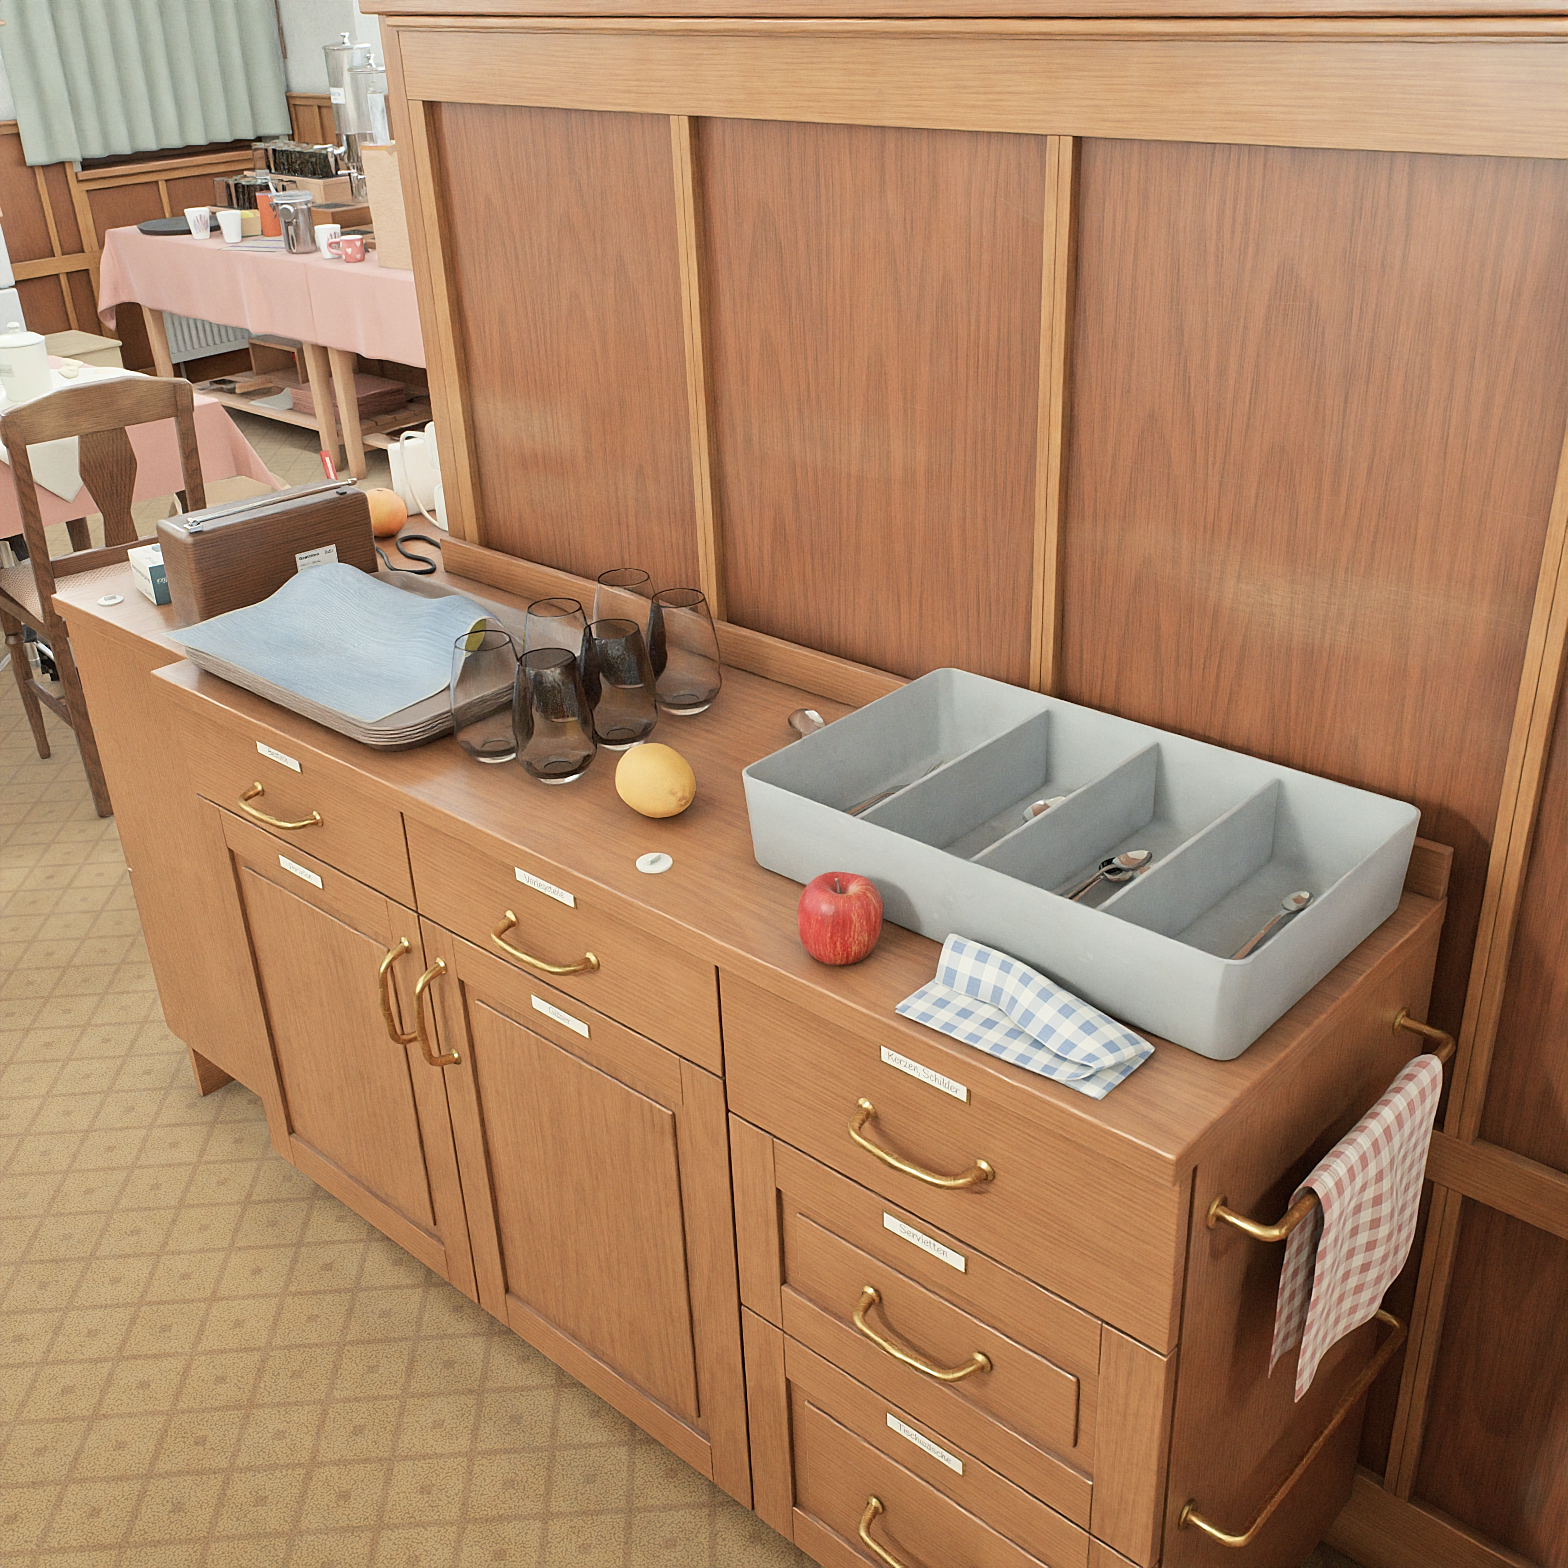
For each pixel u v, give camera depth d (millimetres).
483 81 2025
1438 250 1355
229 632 2152
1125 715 1733
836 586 1949
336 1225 2493
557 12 1873
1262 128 1400
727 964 1515
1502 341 1346
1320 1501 1793
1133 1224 1308
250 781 2095
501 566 2326
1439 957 1586
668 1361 1906
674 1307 1852
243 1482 2086
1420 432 1417
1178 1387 1371
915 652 1902
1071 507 1685
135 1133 2707
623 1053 1729
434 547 2584
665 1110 1721
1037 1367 1458
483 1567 1963
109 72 6559
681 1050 1653
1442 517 1431
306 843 2051
